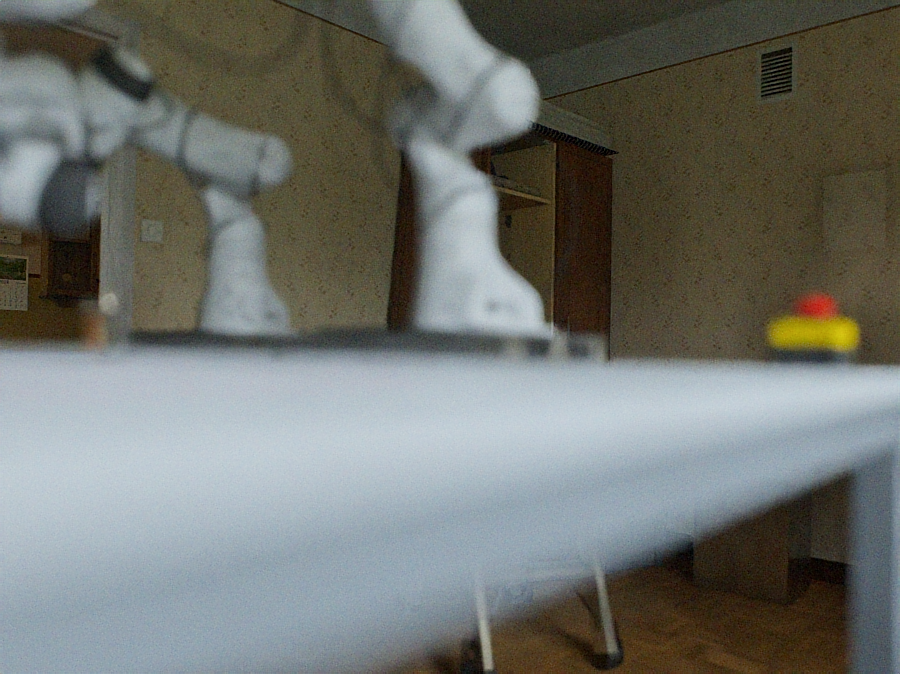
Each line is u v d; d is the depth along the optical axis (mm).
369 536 226
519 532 284
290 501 193
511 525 280
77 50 4286
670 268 3730
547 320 3594
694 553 3102
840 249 3196
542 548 296
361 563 224
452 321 1079
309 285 3254
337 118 3364
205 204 1502
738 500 454
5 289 4671
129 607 170
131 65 1190
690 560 3492
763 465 488
